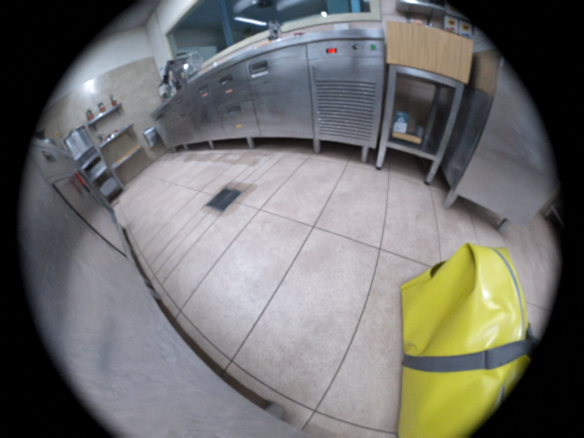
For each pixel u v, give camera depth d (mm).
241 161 1289
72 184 288
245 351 407
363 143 875
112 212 863
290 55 610
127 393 60
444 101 565
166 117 1535
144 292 372
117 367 81
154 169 1927
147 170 2059
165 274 630
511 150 203
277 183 968
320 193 852
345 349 380
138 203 1232
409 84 759
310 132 1003
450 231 564
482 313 132
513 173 240
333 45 482
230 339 435
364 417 221
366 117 736
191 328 460
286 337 431
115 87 1006
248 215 813
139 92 1449
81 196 343
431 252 524
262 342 425
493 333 97
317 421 239
